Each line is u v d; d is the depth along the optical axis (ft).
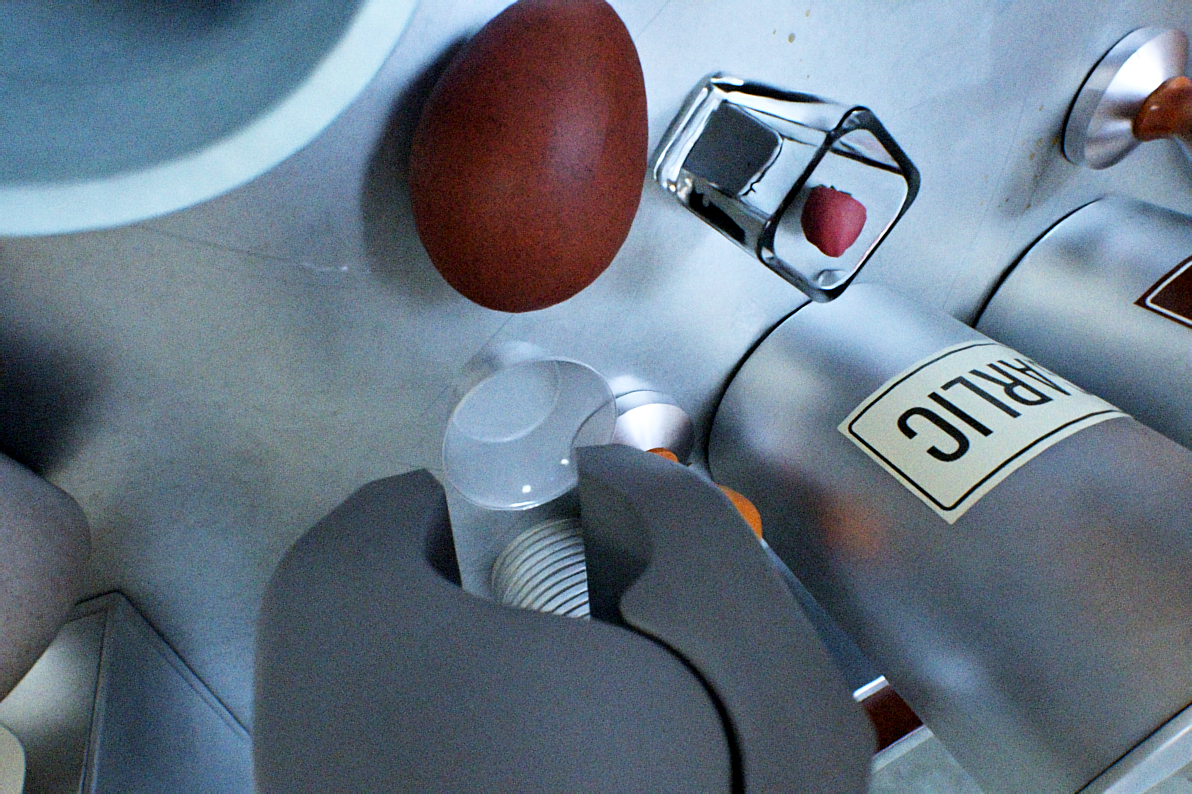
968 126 0.877
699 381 0.939
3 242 0.491
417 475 0.480
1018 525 0.647
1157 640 0.551
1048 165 1.004
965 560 0.668
